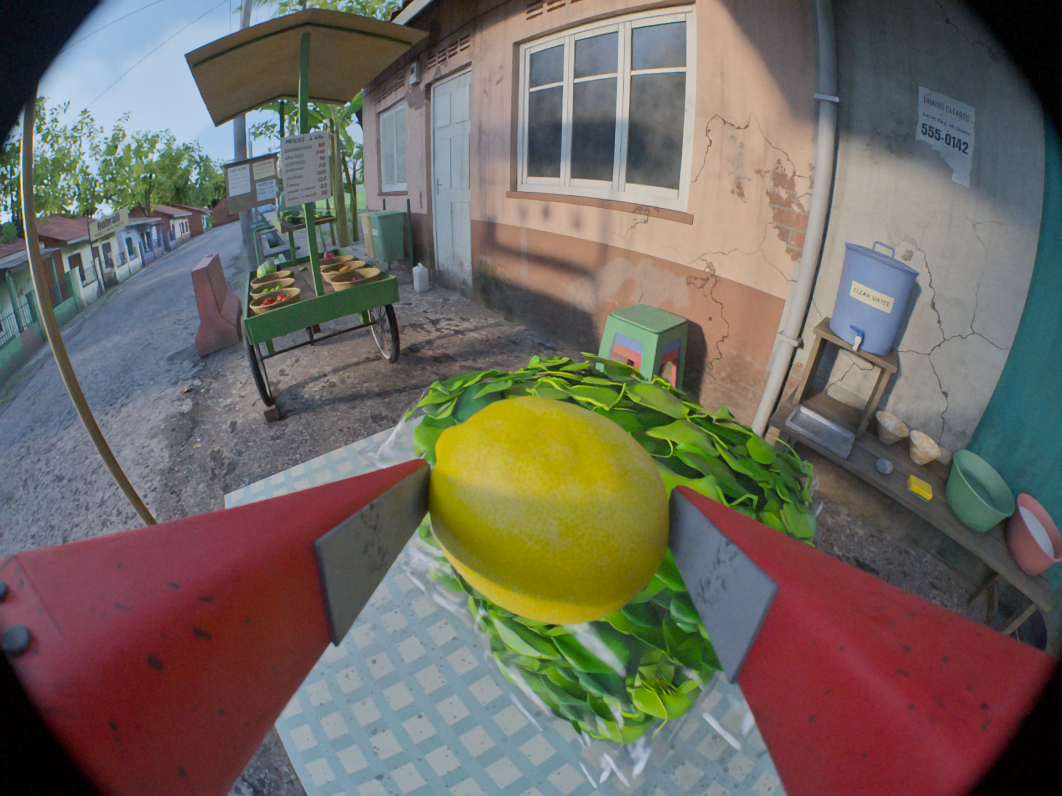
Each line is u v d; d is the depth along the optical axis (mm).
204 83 822
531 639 211
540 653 204
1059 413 394
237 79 1004
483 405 269
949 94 406
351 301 1567
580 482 80
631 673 194
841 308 960
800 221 1161
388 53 1227
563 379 339
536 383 316
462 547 85
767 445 264
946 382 842
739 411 1695
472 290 3463
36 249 247
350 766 200
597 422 94
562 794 200
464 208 3099
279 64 1111
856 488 1266
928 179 659
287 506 56
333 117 4920
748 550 59
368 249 4032
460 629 343
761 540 62
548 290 2517
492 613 226
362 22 897
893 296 782
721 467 222
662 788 196
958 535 599
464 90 2503
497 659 270
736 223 1389
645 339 1572
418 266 3577
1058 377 391
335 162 5428
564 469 82
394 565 403
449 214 3329
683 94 1349
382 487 77
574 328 2447
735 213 1373
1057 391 401
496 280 2957
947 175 586
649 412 288
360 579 62
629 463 87
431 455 283
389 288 1661
